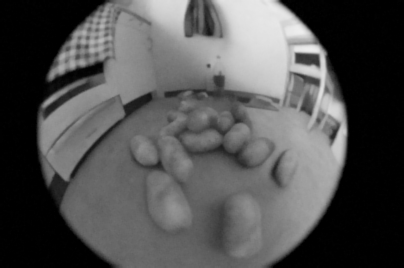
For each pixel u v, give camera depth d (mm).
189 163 156
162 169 193
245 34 341
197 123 178
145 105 672
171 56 577
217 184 155
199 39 462
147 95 725
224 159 205
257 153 145
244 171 168
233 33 369
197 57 568
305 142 175
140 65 467
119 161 207
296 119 350
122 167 190
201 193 143
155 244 54
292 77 357
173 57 583
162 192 103
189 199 134
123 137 310
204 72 642
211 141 202
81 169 142
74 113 115
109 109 308
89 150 222
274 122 328
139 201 123
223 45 466
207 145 203
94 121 227
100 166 179
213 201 127
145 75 556
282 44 235
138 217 94
